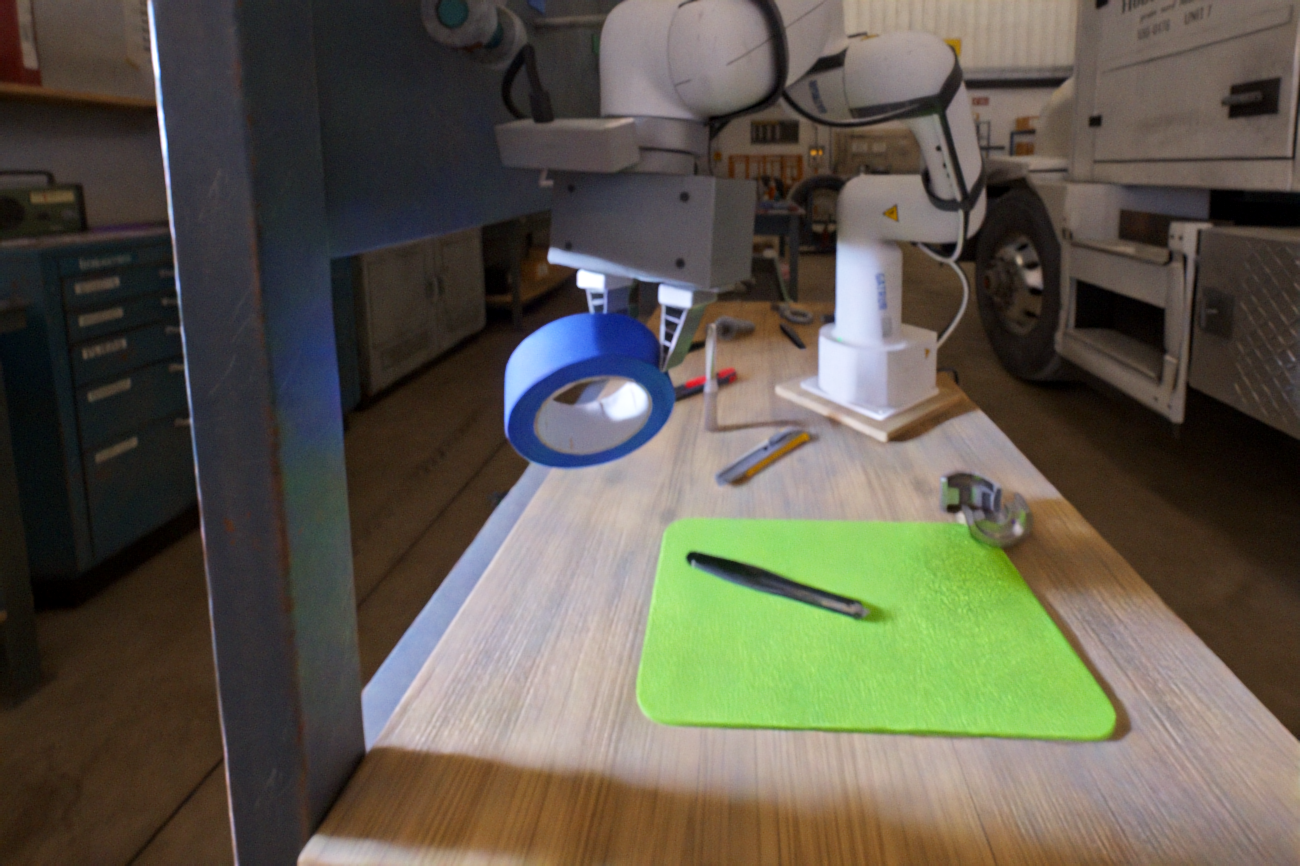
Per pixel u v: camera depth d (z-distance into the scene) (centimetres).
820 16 39.0
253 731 24.8
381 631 139.8
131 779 106.2
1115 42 237.2
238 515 23.8
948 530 45.1
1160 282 185.0
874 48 49.8
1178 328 177.8
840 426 63.9
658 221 35.1
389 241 32.4
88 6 194.7
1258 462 215.0
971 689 31.4
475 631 36.0
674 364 38.2
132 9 208.4
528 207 52.8
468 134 41.5
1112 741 28.8
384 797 26.5
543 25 54.2
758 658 33.5
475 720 30.1
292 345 24.3
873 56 49.6
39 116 181.2
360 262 258.6
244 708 24.7
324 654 26.1
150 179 214.8
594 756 28.2
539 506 49.2
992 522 43.4
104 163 199.5
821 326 104.0
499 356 345.0
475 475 211.6
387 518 185.2
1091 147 254.6
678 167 36.8
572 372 35.1
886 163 995.7
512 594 39.1
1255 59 171.8
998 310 325.8
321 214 25.9
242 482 23.7
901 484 52.1
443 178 38.1
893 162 994.6
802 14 37.0
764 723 29.6
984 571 40.5
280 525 23.8
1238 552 165.4
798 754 28.3
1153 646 34.4
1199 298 172.5
